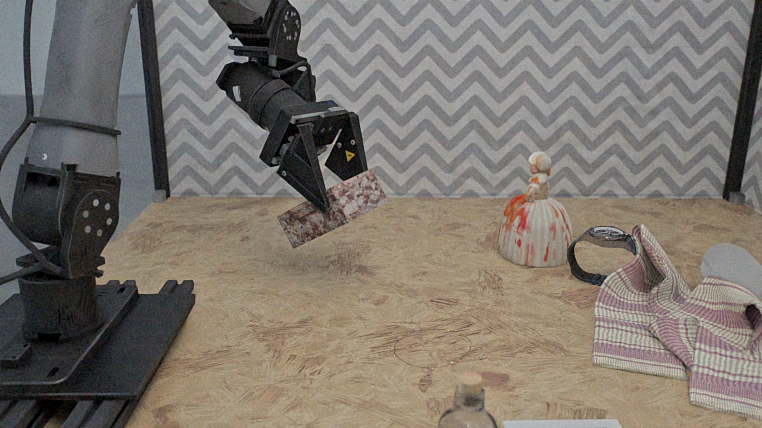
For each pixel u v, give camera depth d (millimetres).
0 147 1741
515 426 547
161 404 573
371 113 1130
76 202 559
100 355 578
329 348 666
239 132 1136
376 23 1086
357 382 608
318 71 1108
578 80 1118
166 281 745
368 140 1143
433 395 589
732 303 681
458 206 1126
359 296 783
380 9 1079
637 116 1137
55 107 569
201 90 1114
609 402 581
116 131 594
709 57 1109
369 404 575
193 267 863
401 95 1121
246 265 871
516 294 792
